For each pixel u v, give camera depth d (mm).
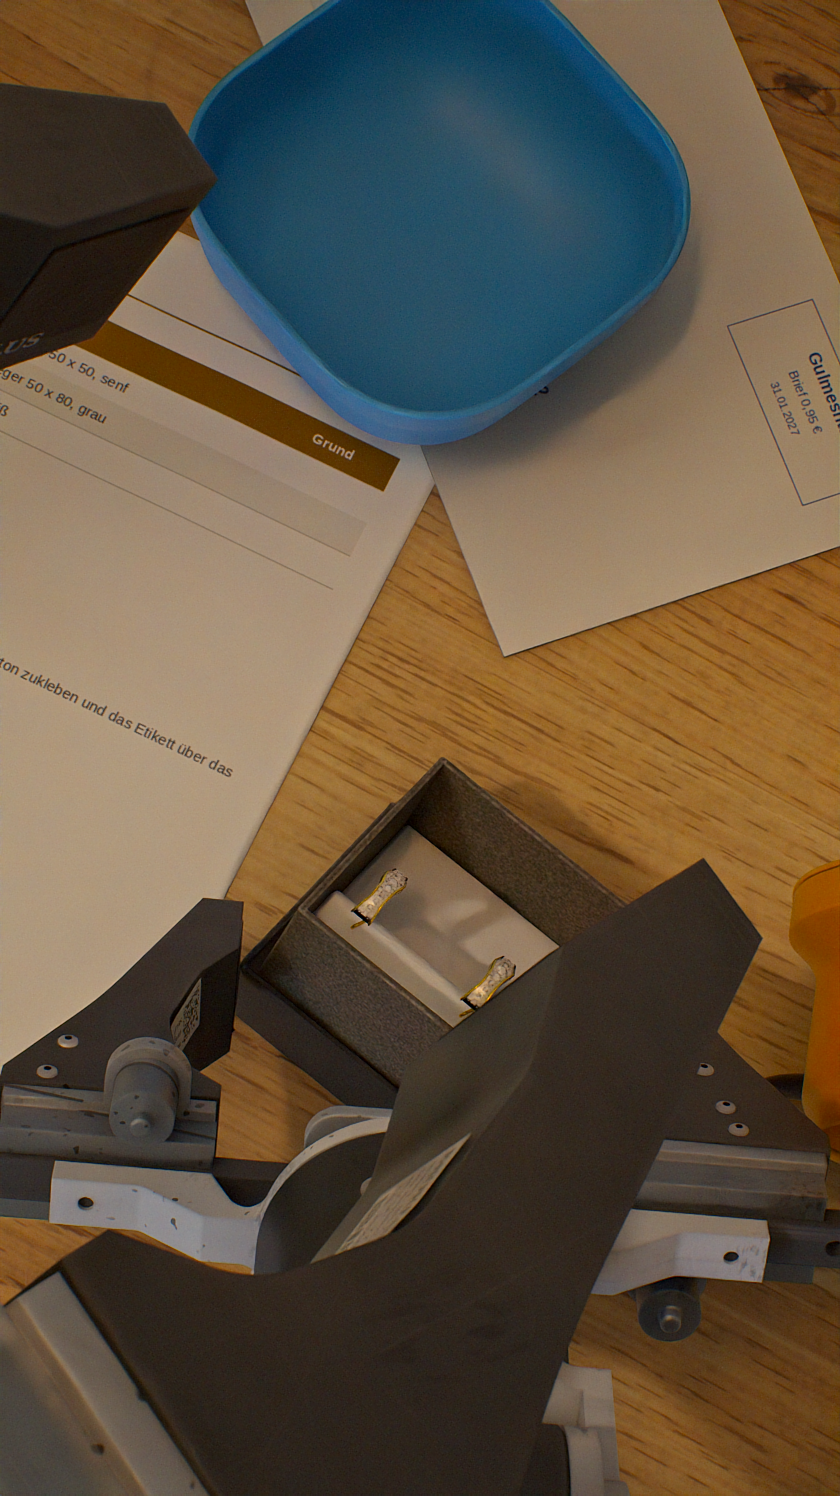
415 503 722
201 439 721
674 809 710
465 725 710
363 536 719
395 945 656
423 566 719
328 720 707
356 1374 225
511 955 684
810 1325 683
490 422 699
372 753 706
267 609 712
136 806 698
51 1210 576
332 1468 220
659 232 714
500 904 691
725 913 268
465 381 722
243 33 749
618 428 730
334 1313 226
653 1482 671
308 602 714
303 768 704
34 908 690
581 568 720
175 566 713
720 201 748
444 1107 260
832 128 757
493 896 692
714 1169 587
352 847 690
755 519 728
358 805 703
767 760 715
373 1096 669
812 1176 588
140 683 705
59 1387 214
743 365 737
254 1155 681
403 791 705
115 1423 213
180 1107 584
